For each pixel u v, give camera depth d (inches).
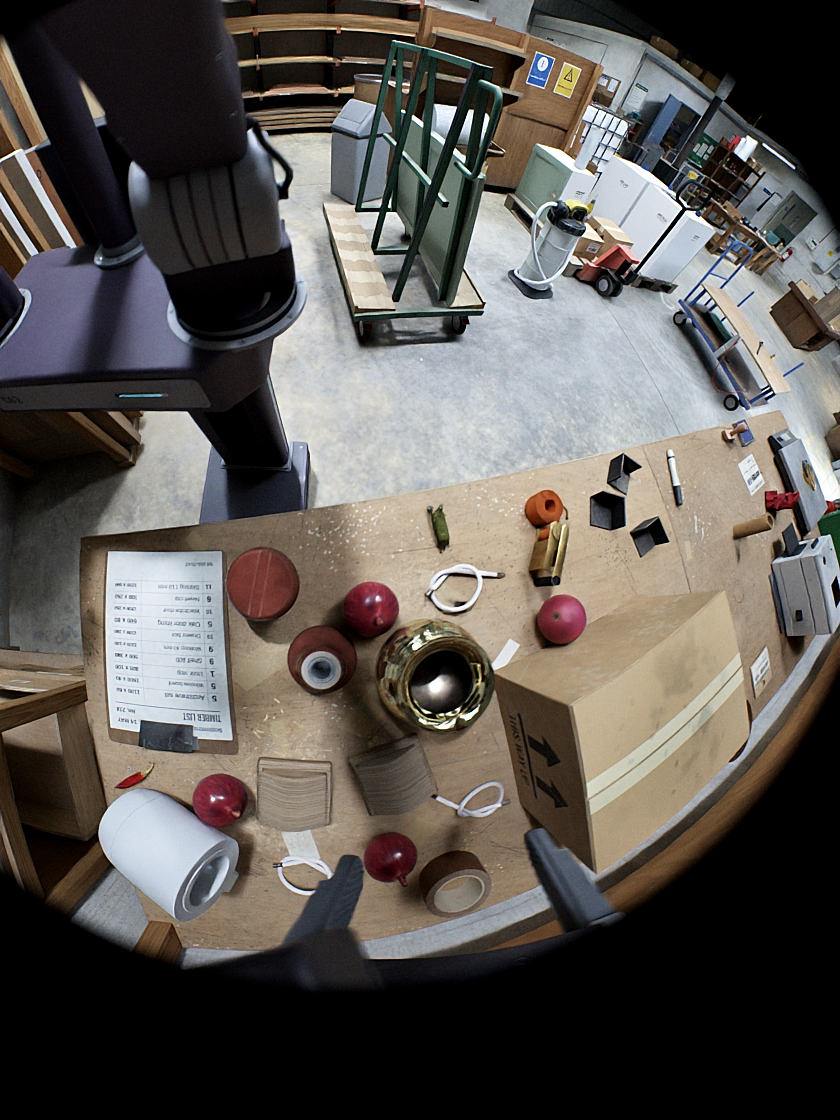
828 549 14.32
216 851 9.26
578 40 132.95
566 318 80.68
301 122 123.97
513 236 96.45
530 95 69.99
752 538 20.79
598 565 19.88
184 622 17.39
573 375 72.15
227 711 15.52
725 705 9.00
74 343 11.07
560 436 64.90
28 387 10.89
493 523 20.91
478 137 33.62
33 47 3.91
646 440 66.31
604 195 92.13
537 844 3.70
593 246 82.15
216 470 48.33
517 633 18.10
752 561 19.80
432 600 18.66
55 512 52.83
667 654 10.50
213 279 10.76
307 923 2.55
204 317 11.62
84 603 17.27
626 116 142.62
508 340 74.76
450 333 74.09
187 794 13.17
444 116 71.79
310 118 122.86
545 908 8.61
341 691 16.58
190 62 2.89
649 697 9.75
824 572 13.40
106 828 8.73
